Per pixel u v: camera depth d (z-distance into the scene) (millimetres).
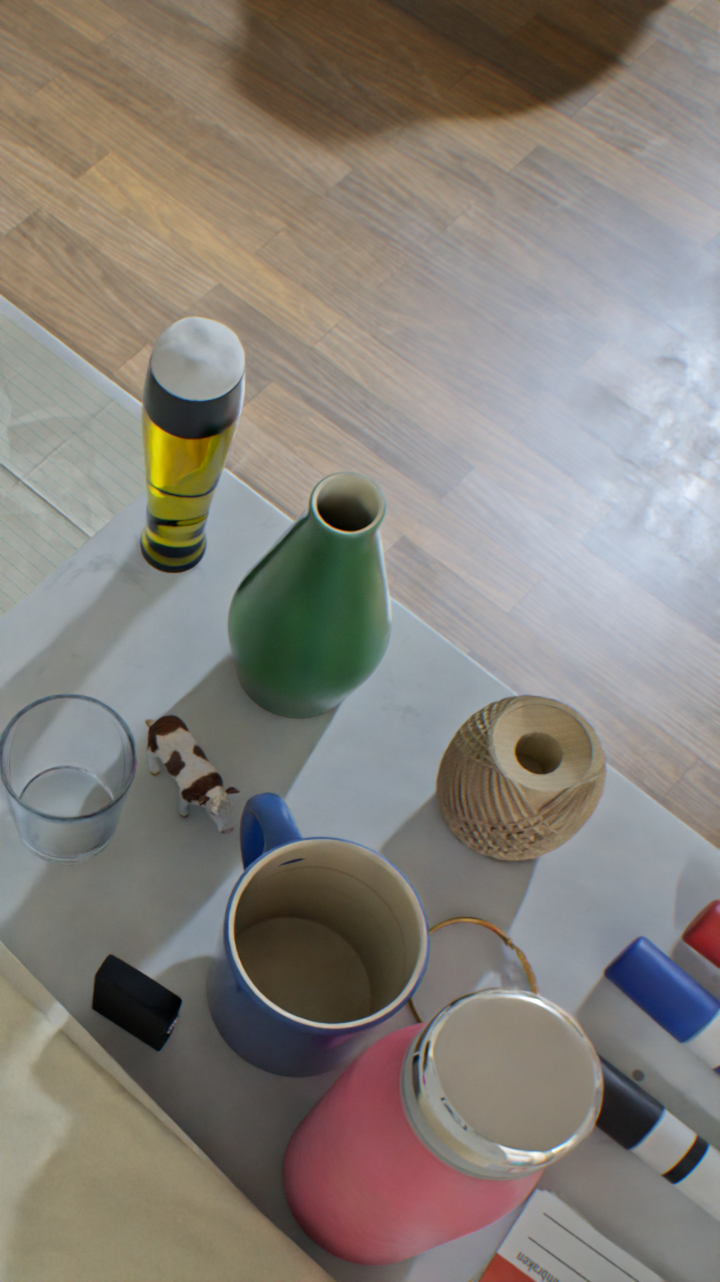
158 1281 563
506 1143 398
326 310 1724
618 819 669
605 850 663
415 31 1900
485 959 645
